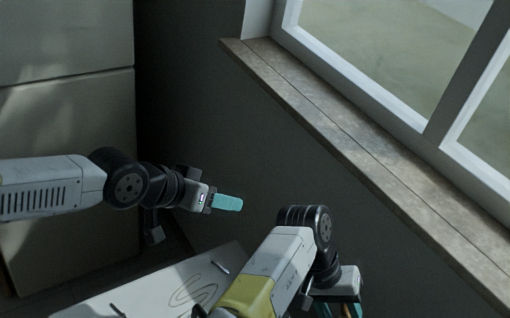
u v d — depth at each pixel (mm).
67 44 1232
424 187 863
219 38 1222
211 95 1486
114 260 2013
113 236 1896
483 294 706
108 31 1272
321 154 1061
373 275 1016
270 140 1242
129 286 1069
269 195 1331
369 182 861
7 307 1842
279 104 1054
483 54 760
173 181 669
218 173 1609
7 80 1206
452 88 827
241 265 1163
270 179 1300
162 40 1726
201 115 1600
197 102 1600
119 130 1533
